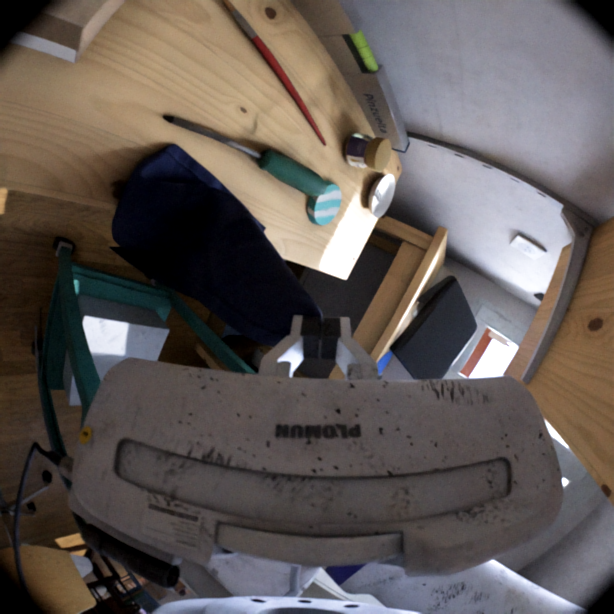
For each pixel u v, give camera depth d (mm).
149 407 77
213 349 544
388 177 411
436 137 311
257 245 164
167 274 196
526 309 868
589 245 205
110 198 125
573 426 123
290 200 276
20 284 359
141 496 52
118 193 128
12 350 374
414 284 628
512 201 337
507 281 793
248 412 80
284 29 125
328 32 139
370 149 268
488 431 71
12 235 293
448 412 79
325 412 81
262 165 202
